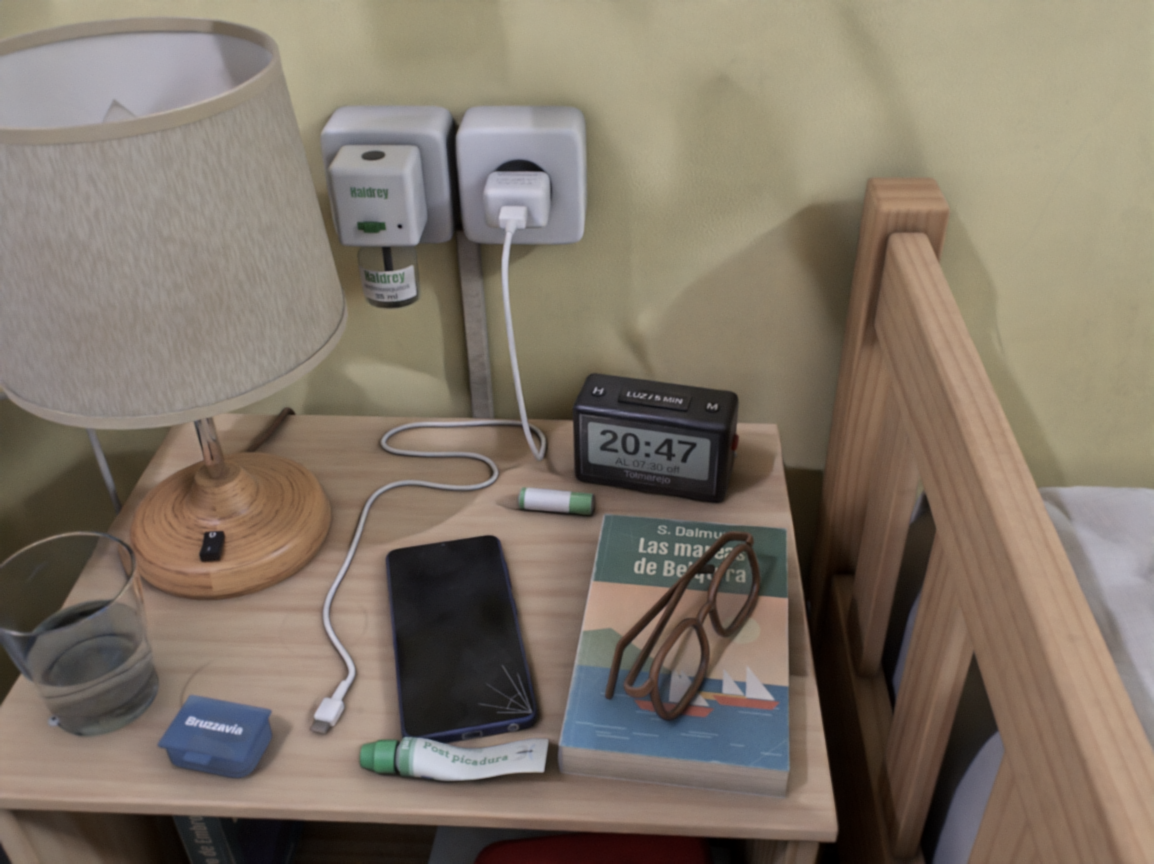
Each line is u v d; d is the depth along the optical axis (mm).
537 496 721
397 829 875
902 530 692
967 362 564
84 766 574
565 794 553
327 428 811
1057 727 396
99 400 543
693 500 736
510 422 807
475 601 651
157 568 666
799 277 783
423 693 596
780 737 552
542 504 721
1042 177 728
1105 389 823
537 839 738
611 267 787
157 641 643
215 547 663
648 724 560
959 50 683
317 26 698
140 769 571
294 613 659
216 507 681
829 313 799
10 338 541
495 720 580
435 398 866
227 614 660
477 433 802
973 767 632
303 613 659
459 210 760
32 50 588
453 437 799
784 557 657
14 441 919
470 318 808
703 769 545
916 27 676
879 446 718
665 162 738
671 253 778
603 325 817
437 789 557
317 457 783
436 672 608
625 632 611
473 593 657
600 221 766
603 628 614
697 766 544
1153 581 551
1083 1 661
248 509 689
